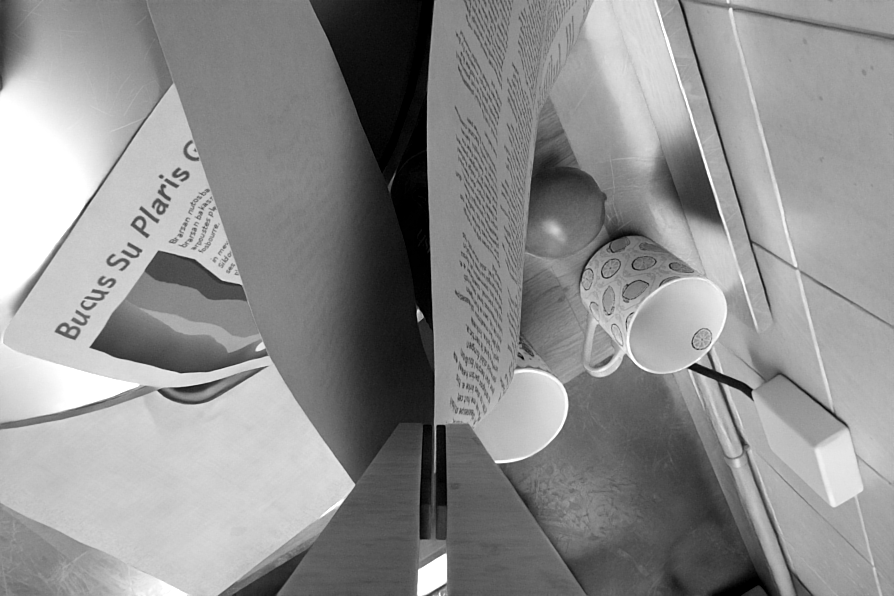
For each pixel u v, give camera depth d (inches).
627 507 41.64
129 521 23.14
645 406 38.40
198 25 4.92
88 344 10.56
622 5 19.44
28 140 8.96
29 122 8.87
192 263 10.55
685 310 23.41
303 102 6.65
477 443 6.06
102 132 9.19
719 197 21.00
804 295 21.58
